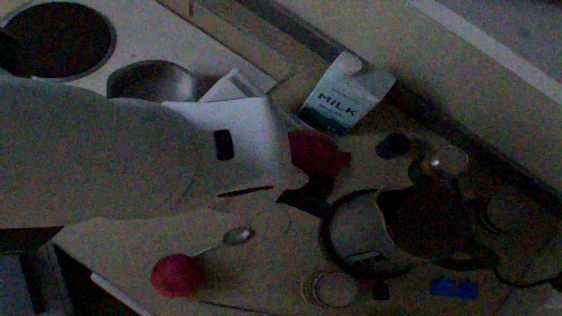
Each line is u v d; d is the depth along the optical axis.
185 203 0.295
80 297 1.535
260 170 0.288
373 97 0.719
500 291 0.851
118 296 0.790
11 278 1.295
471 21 0.325
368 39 0.837
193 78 0.788
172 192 0.283
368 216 0.678
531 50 0.326
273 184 0.288
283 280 0.797
